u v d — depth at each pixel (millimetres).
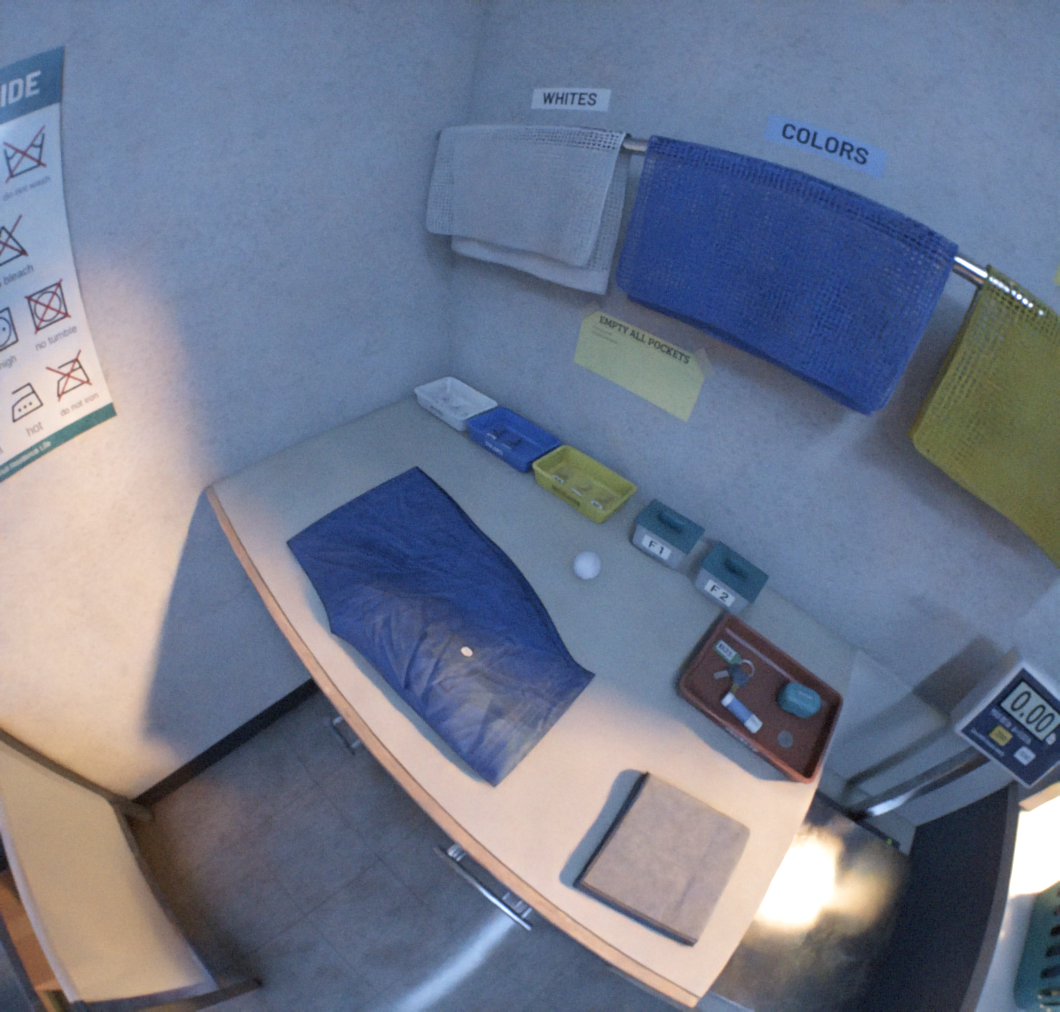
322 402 802
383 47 423
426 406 933
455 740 432
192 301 487
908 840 575
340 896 824
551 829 389
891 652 568
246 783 994
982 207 242
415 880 912
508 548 683
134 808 714
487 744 426
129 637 634
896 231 279
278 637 1028
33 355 303
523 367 862
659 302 501
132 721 693
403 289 797
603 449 824
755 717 494
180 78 251
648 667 558
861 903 429
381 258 715
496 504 753
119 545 556
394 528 663
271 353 654
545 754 454
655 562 705
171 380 524
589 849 375
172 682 773
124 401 469
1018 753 300
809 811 584
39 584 423
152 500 586
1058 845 243
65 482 425
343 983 622
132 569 596
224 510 640
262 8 248
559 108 523
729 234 402
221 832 851
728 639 602
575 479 830
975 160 216
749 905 321
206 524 708
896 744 595
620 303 655
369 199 617
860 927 392
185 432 589
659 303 497
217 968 521
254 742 1100
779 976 353
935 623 494
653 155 410
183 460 609
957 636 469
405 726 453
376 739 434
